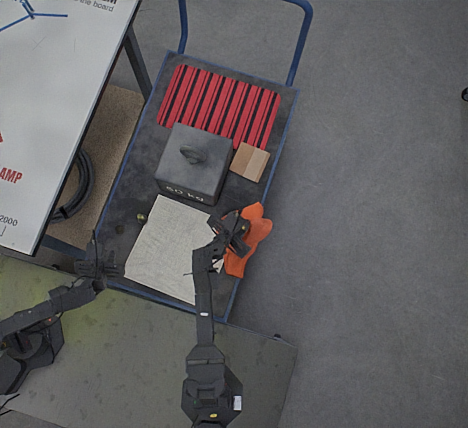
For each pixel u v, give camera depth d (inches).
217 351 46.19
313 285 86.10
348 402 81.88
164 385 61.13
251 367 61.69
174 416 60.34
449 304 85.58
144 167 65.96
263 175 65.85
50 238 58.97
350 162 91.16
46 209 52.50
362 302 85.53
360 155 91.48
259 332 84.26
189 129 60.82
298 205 89.27
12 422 80.76
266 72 95.05
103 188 80.60
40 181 53.16
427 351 83.80
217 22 97.36
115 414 60.33
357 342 84.03
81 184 79.15
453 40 96.92
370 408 81.70
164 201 64.91
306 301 85.48
